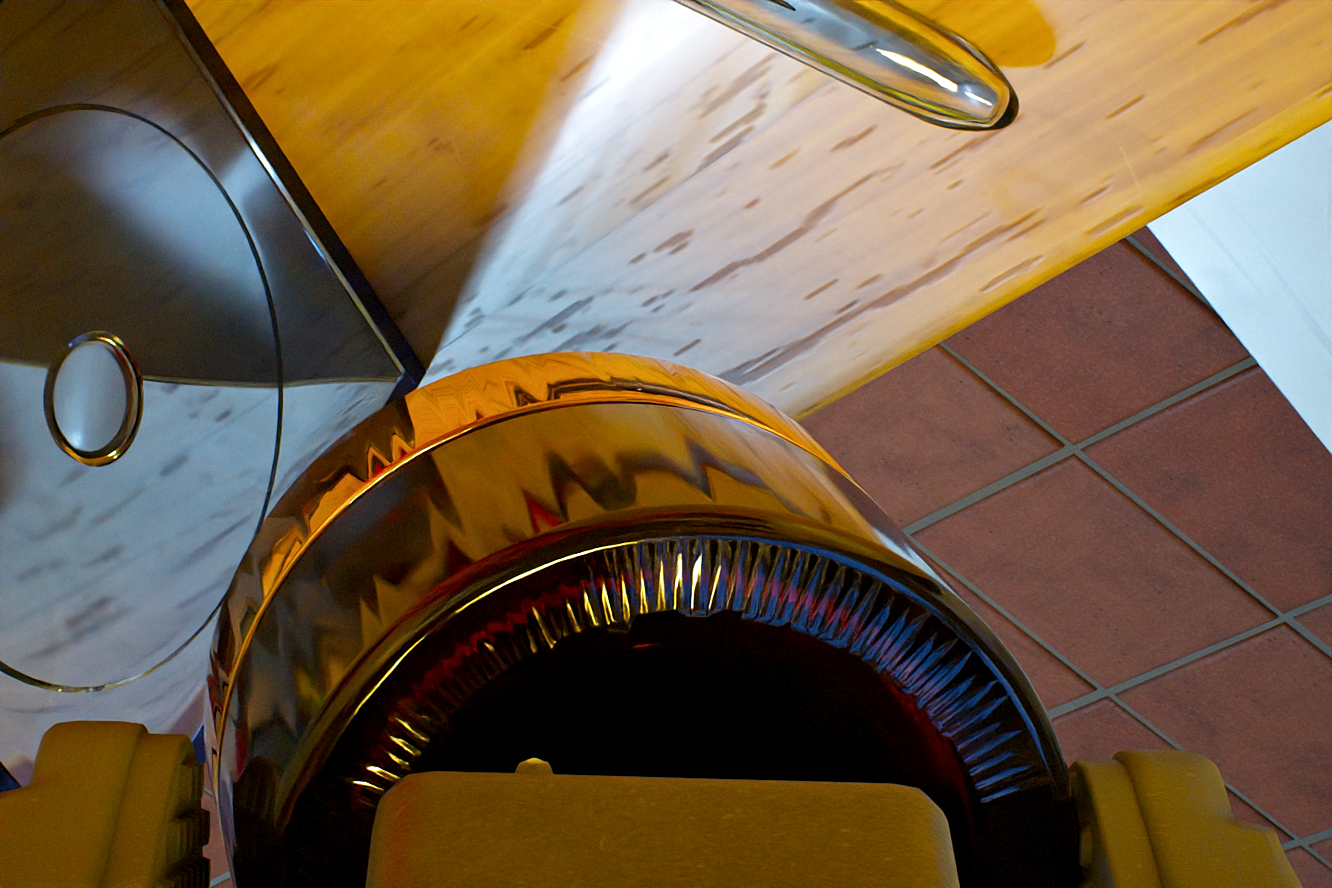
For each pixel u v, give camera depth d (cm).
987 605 208.3
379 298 40.3
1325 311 50.2
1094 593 203.0
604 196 37.3
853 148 35.2
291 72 37.8
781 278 37.3
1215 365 183.5
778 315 37.8
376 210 39.1
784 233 36.7
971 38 33.4
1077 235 34.9
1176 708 208.6
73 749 26.3
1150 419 189.1
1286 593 196.1
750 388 38.9
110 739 26.4
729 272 37.5
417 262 39.5
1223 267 50.3
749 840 19.7
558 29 35.6
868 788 20.3
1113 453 192.5
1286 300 50.3
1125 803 26.3
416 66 36.9
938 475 200.0
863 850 19.6
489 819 19.8
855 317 37.3
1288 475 188.2
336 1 36.6
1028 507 199.2
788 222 36.5
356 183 38.8
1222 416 186.6
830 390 38.4
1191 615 201.0
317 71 37.6
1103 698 211.1
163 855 25.5
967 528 202.9
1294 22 31.6
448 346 40.5
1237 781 212.0
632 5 34.9
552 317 39.3
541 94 36.4
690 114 35.8
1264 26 31.8
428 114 37.4
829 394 38.5
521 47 36.0
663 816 19.9
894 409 196.9
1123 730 212.6
